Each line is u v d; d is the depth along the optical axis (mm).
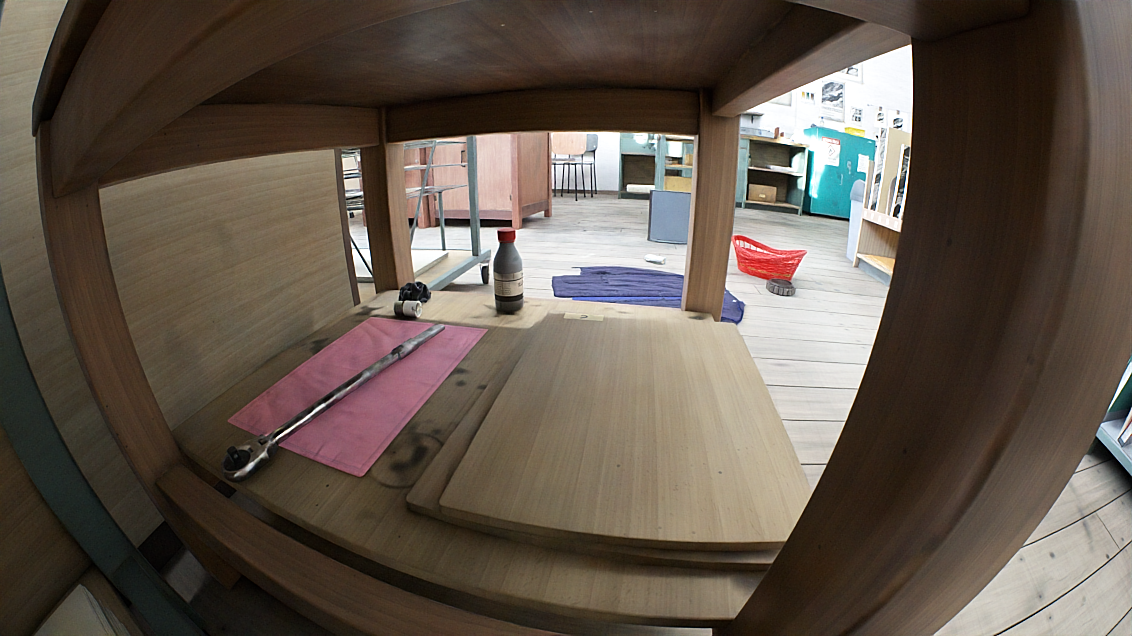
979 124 51
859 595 82
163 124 117
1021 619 169
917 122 78
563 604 213
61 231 143
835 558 104
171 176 345
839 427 694
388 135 681
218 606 293
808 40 179
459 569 235
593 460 315
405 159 2760
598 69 472
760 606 155
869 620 74
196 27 56
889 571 72
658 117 585
